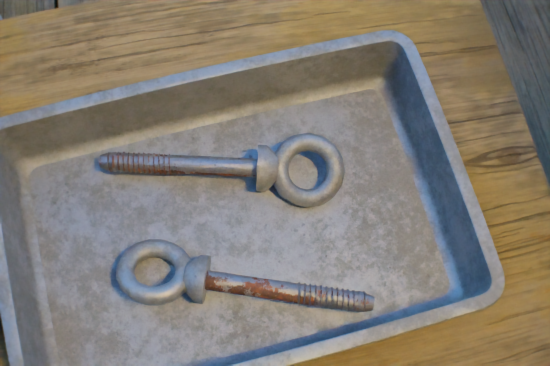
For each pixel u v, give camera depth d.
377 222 0.419
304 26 0.471
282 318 0.397
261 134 0.437
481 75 0.463
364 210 0.422
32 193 0.418
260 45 0.465
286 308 0.399
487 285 0.371
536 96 1.450
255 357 0.385
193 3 0.476
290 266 0.408
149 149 0.431
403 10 0.480
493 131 0.448
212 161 0.410
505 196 0.432
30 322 0.372
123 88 0.400
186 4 0.475
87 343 0.387
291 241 0.413
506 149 0.444
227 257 0.409
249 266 0.407
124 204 0.418
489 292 0.364
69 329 0.390
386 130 0.441
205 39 0.465
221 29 0.468
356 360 0.393
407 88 0.425
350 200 0.424
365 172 0.430
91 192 0.420
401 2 0.482
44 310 0.392
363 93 0.450
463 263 0.399
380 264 0.410
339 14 0.476
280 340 0.392
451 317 0.359
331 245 0.413
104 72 0.454
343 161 0.433
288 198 0.412
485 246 0.373
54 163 0.426
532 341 0.399
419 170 0.429
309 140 0.410
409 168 0.432
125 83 0.451
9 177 0.404
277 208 0.420
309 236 0.415
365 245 0.414
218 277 0.385
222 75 0.406
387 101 0.448
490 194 0.432
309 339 0.392
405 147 0.437
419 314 0.358
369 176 0.430
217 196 0.422
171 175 0.426
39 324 0.385
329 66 0.428
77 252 0.406
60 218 0.413
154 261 0.406
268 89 0.433
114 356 0.386
